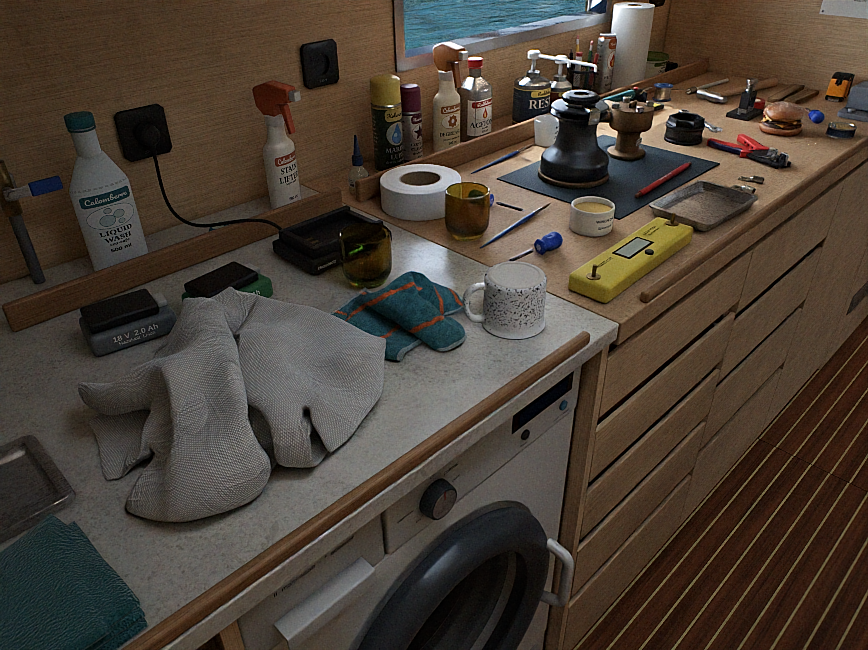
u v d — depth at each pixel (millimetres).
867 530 1748
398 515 805
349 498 671
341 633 824
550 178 1387
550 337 932
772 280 1469
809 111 1757
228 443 661
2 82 988
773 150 1458
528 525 1003
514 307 903
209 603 579
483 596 1178
